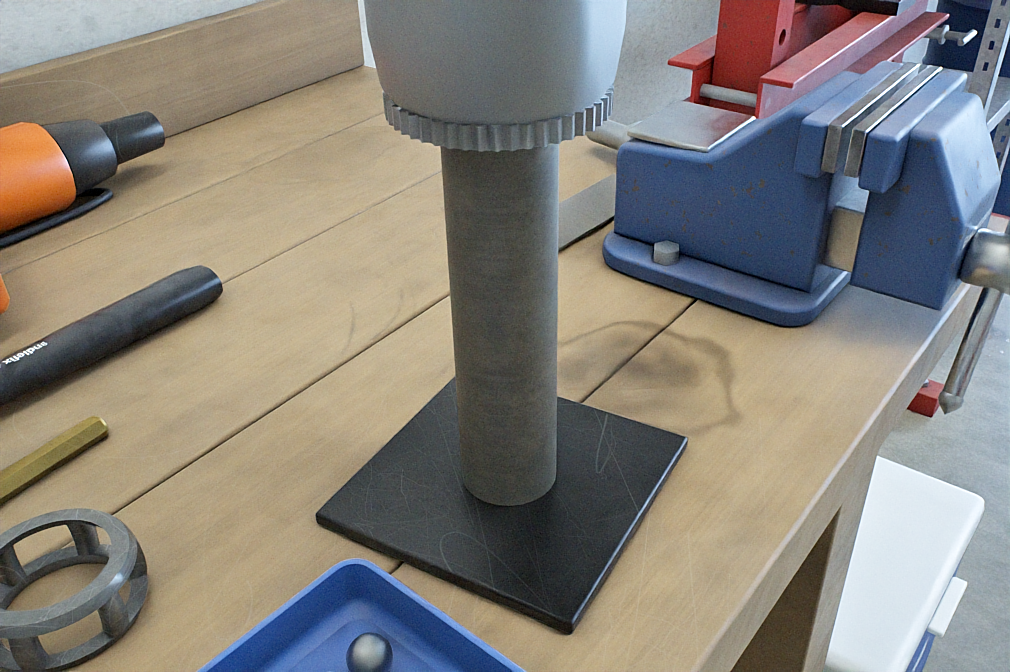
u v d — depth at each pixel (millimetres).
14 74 767
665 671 387
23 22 775
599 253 681
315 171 816
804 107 548
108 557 441
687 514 460
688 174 611
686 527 453
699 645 397
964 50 2419
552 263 396
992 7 1679
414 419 515
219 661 362
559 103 328
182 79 880
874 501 1273
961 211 522
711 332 592
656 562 435
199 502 477
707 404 532
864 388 540
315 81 1008
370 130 893
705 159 600
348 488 471
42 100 784
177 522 466
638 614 411
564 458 485
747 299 599
